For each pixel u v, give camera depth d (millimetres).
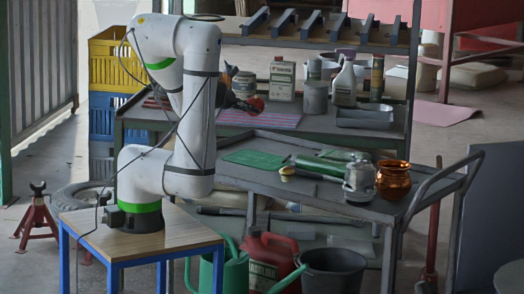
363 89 5087
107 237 3103
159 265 3513
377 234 4605
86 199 5385
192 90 3003
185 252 3077
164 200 3447
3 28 5282
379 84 4574
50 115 6893
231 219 4780
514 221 4120
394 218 3144
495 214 4073
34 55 6602
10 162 5518
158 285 3538
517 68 9561
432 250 4648
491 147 3977
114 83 5753
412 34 4676
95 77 5595
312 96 4420
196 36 2973
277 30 4701
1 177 5417
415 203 3137
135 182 3103
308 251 3883
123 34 6015
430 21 8060
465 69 8799
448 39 7967
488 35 9538
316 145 3913
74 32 7266
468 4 8067
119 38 6025
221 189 5165
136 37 3040
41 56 6752
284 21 4914
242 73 4641
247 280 3776
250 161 3731
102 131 5672
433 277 4671
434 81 8534
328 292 3718
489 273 4141
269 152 3863
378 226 4596
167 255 3047
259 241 4001
